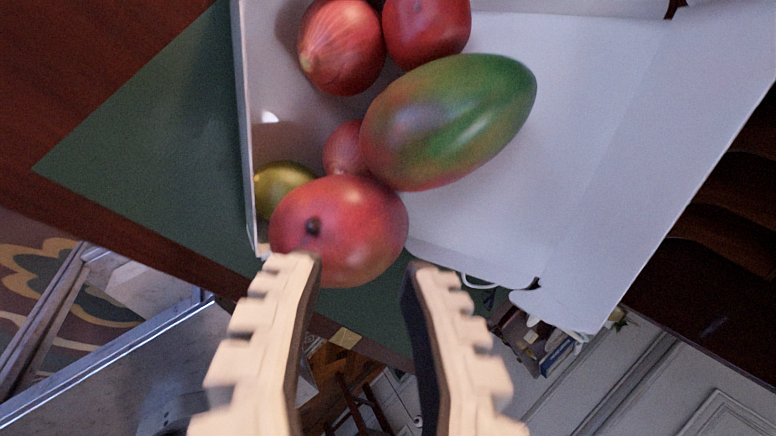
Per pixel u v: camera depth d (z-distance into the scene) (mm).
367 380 2066
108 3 169
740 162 539
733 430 1196
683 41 162
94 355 424
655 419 1323
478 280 595
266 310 78
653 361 1423
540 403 1559
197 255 266
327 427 1985
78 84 178
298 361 73
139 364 426
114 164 204
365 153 185
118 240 228
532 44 199
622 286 189
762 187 501
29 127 176
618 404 1401
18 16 155
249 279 307
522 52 202
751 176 518
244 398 58
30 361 487
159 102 201
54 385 400
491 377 72
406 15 172
